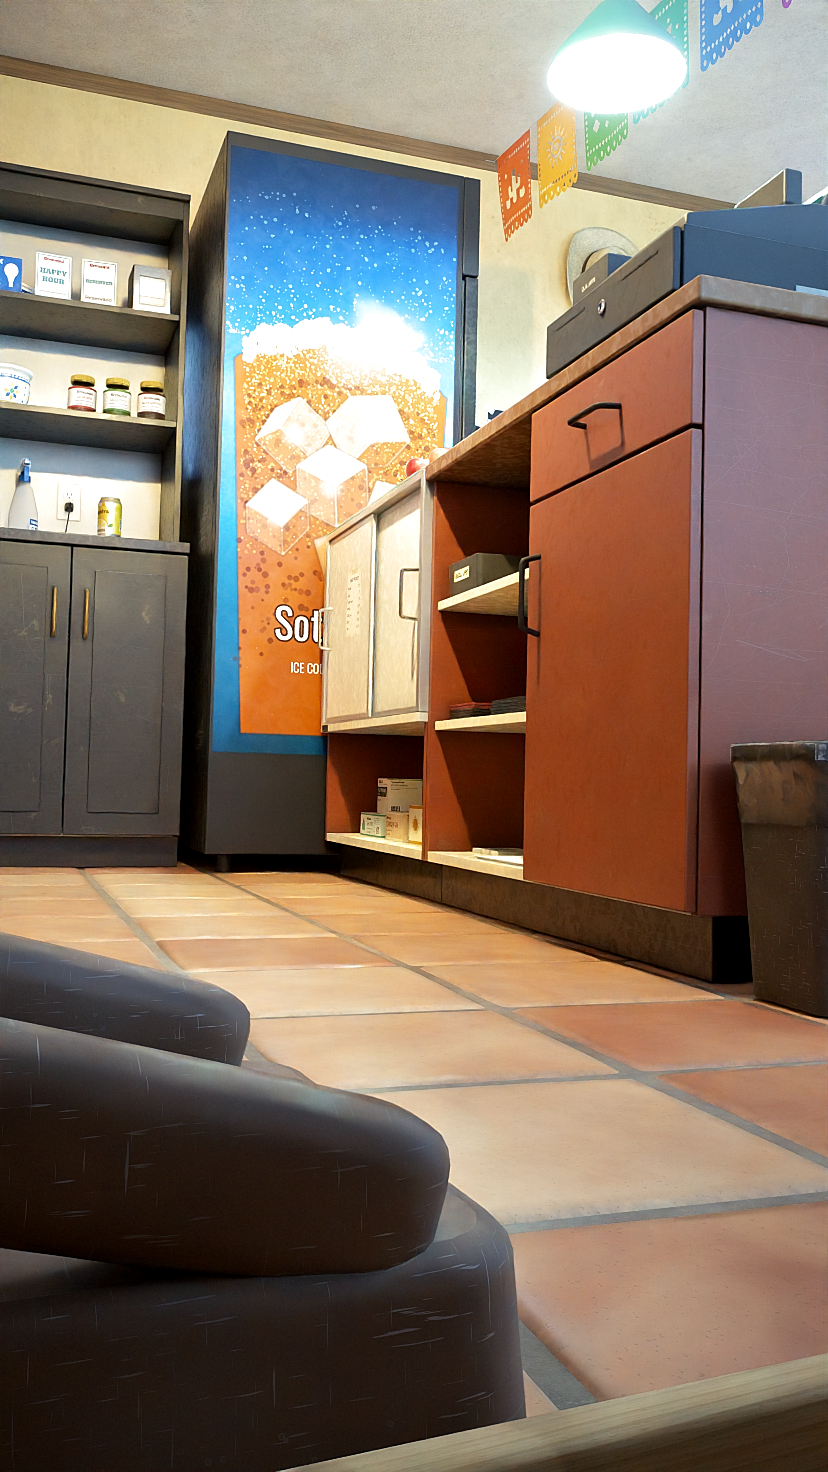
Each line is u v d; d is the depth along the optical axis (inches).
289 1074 24.33
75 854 130.63
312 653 130.86
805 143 166.97
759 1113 38.05
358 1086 40.59
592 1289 24.41
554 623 76.91
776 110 159.03
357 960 68.27
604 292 72.83
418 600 101.59
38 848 129.43
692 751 61.84
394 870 112.42
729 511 62.90
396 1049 45.74
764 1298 24.11
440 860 96.66
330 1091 15.63
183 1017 23.80
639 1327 22.73
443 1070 42.62
